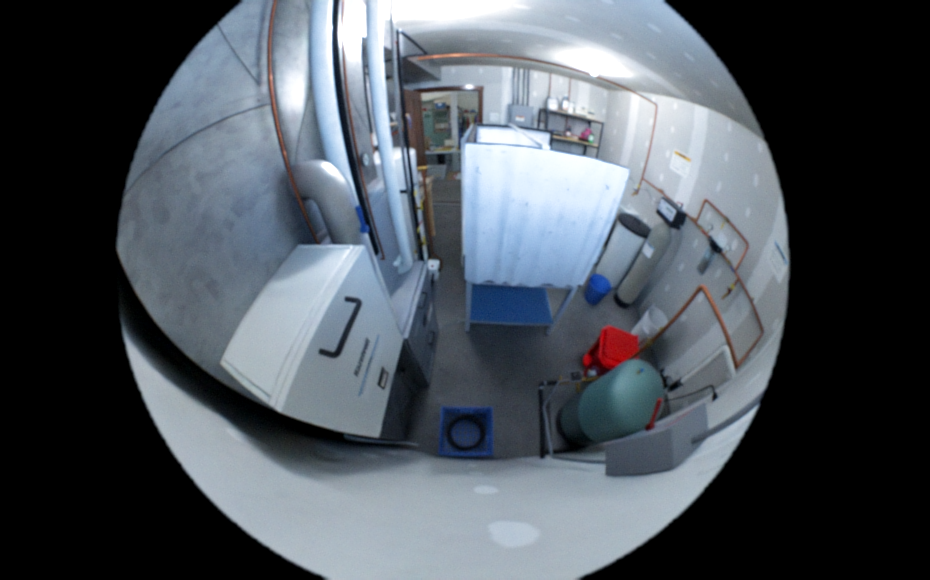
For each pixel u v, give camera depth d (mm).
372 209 818
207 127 99
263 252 292
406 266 1149
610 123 2117
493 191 920
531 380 1475
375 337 428
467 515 144
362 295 373
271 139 254
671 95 711
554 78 2003
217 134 127
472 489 290
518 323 1673
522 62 1673
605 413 572
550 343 1712
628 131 1759
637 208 1908
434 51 1408
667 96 802
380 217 902
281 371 185
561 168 783
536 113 2461
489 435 1086
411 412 1324
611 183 774
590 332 1739
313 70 265
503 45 1169
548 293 2155
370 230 755
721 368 437
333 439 587
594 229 965
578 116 2023
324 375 244
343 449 466
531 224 1003
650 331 1334
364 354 374
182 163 77
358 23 377
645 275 1533
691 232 1039
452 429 1219
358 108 629
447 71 2181
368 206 745
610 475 189
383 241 956
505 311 1746
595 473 252
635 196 1920
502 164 836
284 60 217
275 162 284
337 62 342
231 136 159
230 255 213
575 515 86
